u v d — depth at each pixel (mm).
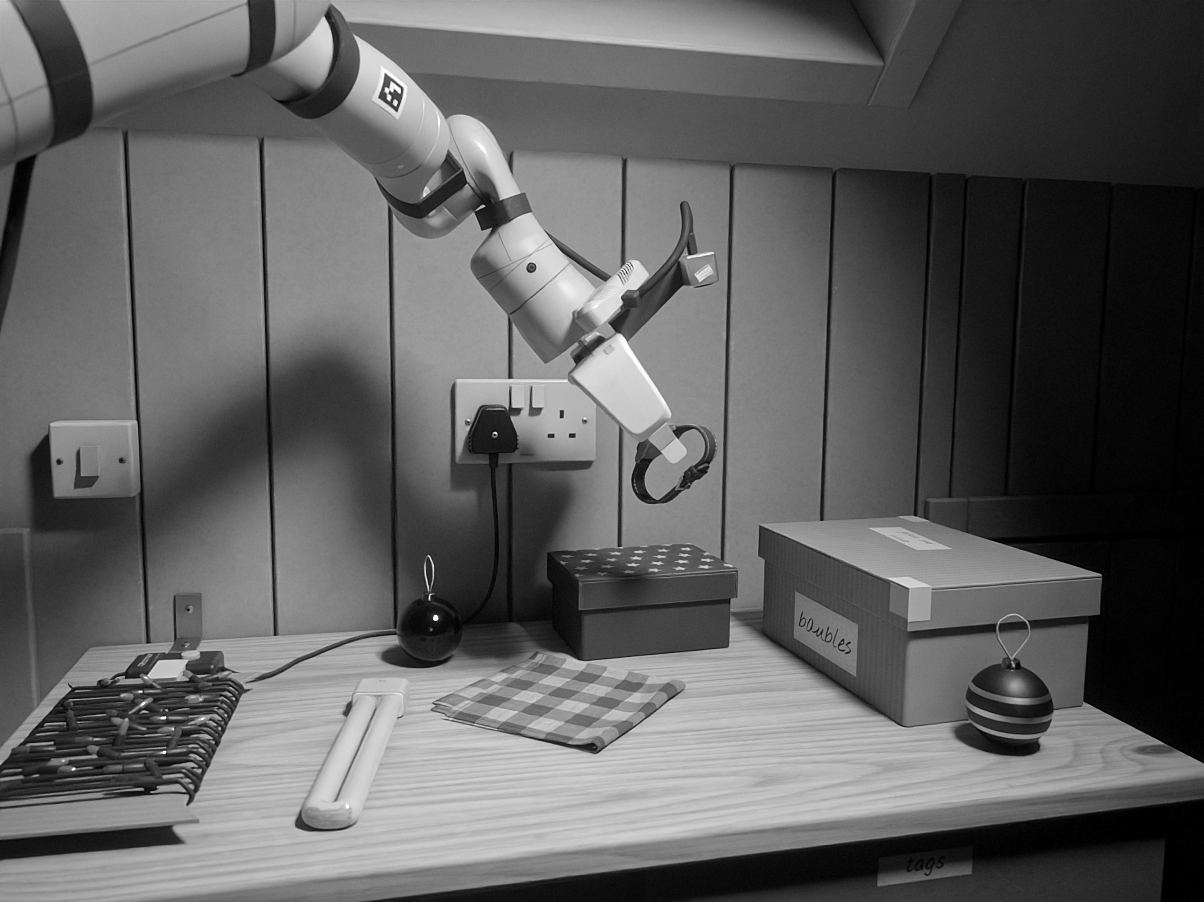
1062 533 1186
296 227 954
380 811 625
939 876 667
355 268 971
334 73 604
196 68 454
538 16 906
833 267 1094
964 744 738
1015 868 681
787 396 1097
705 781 672
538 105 957
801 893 643
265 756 705
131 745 655
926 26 941
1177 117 1096
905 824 641
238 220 942
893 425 1132
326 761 660
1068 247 1159
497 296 807
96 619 953
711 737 746
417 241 983
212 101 901
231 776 672
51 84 386
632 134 1002
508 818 618
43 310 911
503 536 1039
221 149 931
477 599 1040
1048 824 684
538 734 739
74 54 390
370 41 867
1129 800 682
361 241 970
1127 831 701
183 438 953
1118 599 1218
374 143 657
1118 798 680
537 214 1008
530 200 1004
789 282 1082
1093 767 701
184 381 947
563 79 928
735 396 1083
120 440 912
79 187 906
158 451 949
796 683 865
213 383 953
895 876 658
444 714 786
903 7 936
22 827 565
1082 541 1198
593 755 712
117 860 564
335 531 996
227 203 938
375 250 974
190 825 605
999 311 1148
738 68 947
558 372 1032
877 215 1097
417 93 672
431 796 646
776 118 1013
